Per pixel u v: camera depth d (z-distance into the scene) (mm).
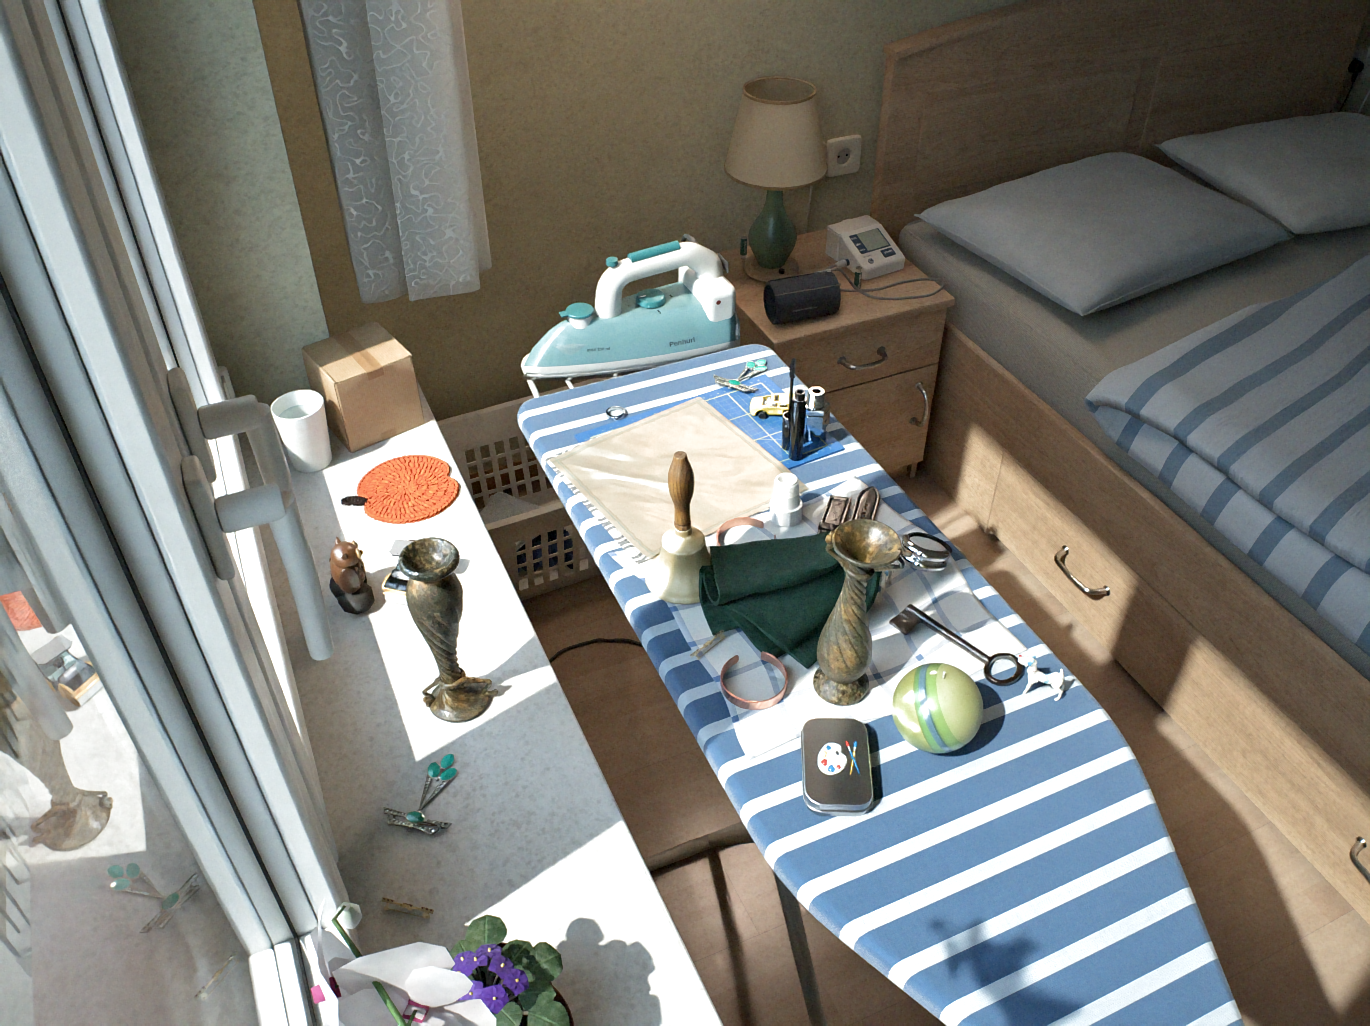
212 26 1142
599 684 2217
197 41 1145
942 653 1094
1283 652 1802
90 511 506
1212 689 1984
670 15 2157
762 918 1833
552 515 2208
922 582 1169
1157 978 840
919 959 856
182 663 607
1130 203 2366
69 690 378
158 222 1140
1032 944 864
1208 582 1921
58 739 346
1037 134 2631
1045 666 1081
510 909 923
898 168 2535
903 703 975
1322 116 2794
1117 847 928
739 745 1013
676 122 2301
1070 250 2247
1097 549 2183
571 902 928
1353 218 2477
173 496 544
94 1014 864
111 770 403
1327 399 1950
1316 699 1762
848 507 1252
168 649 598
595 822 987
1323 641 1768
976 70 2458
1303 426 1890
